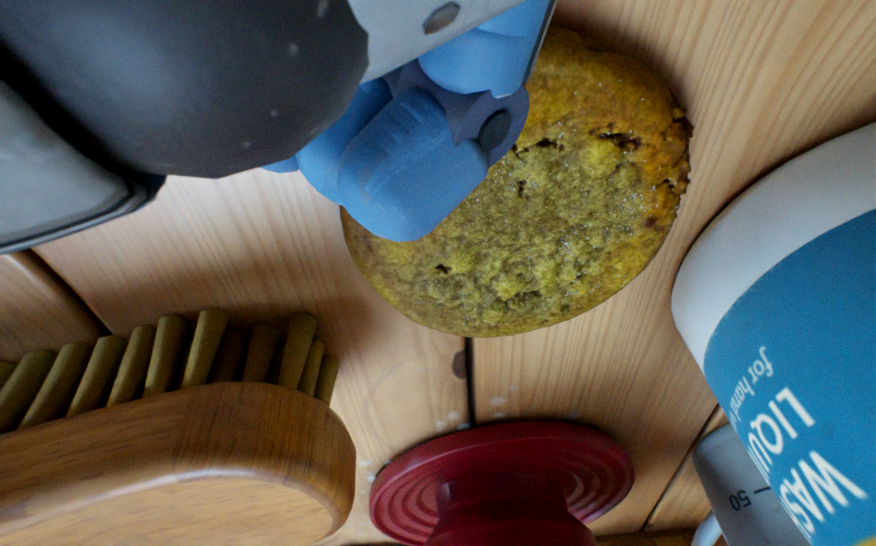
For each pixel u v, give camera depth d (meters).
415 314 0.123
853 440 0.088
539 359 0.162
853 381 0.089
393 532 0.235
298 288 0.128
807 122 0.109
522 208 0.104
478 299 0.122
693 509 0.276
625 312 0.149
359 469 0.204
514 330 0.132
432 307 0.123
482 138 0.057
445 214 0.062
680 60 0.096
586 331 0.154
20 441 0.108
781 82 0.102
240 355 0.135
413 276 0.114
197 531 0.113
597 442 0.190
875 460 0.086
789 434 0.099
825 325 0.094
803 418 0.096
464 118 0.054
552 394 0.178
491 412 0.183
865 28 0.098
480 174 0.060
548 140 0.096
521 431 0.182
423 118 0.056
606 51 0.087
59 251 0.113
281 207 0.111
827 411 0.092
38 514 0.098
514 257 0.115
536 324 0.131
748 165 0.115
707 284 0.122
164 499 0.100
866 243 0.095
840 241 0.097
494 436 0.181
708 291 0.122
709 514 0.226
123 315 0.129
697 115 0.105
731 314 0.114
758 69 0.099
